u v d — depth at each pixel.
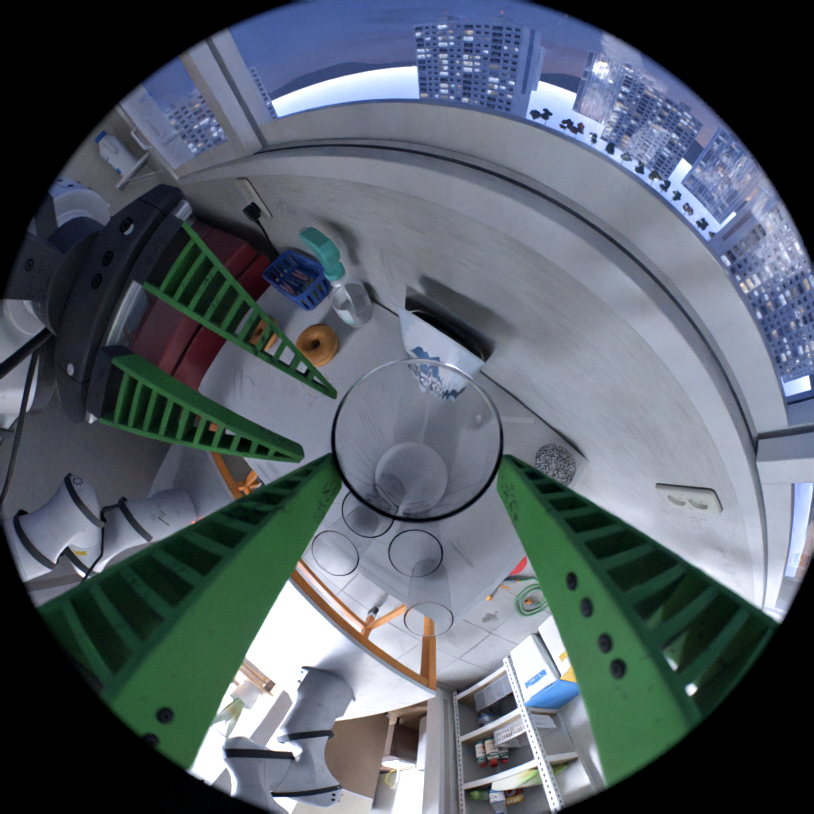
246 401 0.469
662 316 0.097
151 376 0.064
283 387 0.465
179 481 0.443
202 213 0.607
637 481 0.293
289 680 0.323
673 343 0.102
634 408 0.195
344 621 0.402
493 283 0.218
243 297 0.077
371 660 0.343
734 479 0.086
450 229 0.185
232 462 1.232
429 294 0.323
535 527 0.055
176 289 0.064
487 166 0.124
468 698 0.768
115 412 0.051
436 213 0.174
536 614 0.953
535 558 0.051
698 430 0.122
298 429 0.448
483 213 0.142
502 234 0.154
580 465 0.394
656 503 0.279
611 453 0.307
